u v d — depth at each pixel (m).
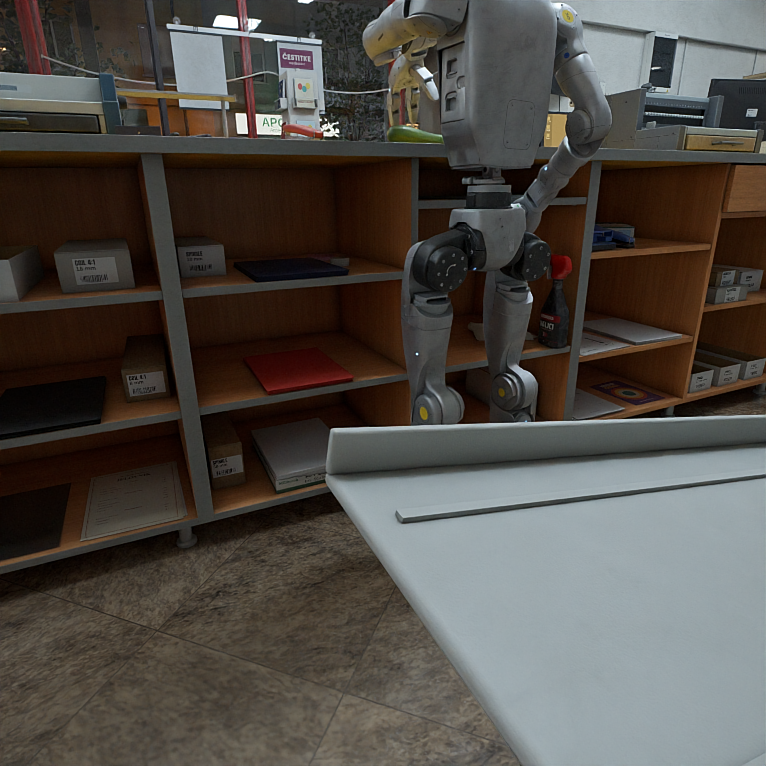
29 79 1.071
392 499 0.142
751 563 0.137
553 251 1.560
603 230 1.535
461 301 1.956
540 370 1.696
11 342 1.391
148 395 1.185
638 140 1.736
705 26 4.547
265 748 0.794
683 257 1.778
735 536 0.151
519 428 0.178
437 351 1.083
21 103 0.950
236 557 1.217
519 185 1.651
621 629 0.104
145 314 1.510
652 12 4.275
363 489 0.146
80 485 1.359
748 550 0.144
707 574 0.129
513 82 0.912
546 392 1.686
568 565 0.124
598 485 0.172
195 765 0.772
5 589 1.127
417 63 1.193
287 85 2.990
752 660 0.101
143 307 1.502
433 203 1.229
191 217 1.484
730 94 2.637
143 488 1.336
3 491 1.336
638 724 0.083
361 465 0.155
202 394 1.218
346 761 0.774
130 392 1.167
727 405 2.031
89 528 1.177
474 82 0.887
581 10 3.999
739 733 0.084
